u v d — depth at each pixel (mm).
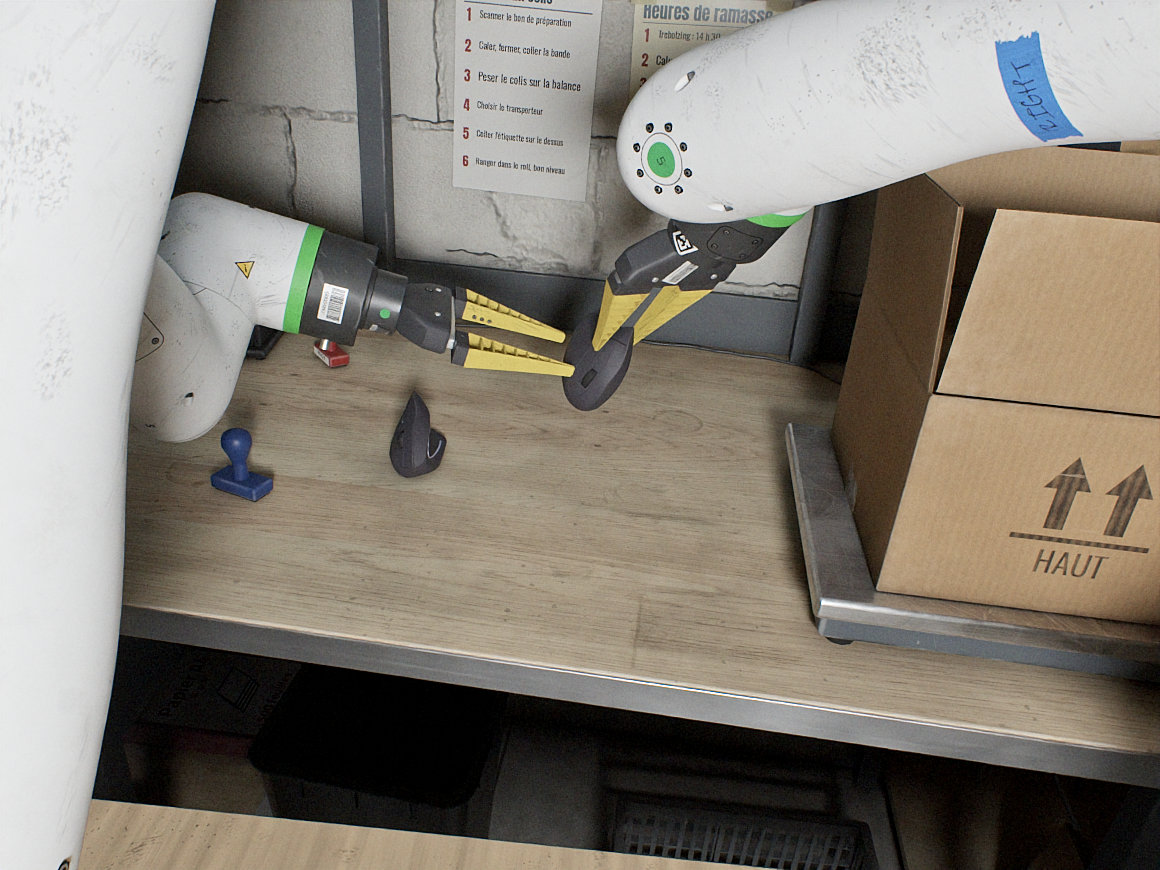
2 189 300
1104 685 782
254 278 780
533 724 1883
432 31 1286
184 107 352
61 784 321
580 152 1335
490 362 829
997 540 741
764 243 693
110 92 317
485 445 1093
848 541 846
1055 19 349
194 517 916
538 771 1774
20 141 301
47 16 302
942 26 387
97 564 330
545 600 835
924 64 395
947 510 733
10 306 302
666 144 504
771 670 771
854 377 949
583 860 568
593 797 1727
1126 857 829
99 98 314
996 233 613
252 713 1596
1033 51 359
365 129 1314
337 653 781
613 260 1407
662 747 1851
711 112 476
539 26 1262
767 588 874
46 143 305
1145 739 728
